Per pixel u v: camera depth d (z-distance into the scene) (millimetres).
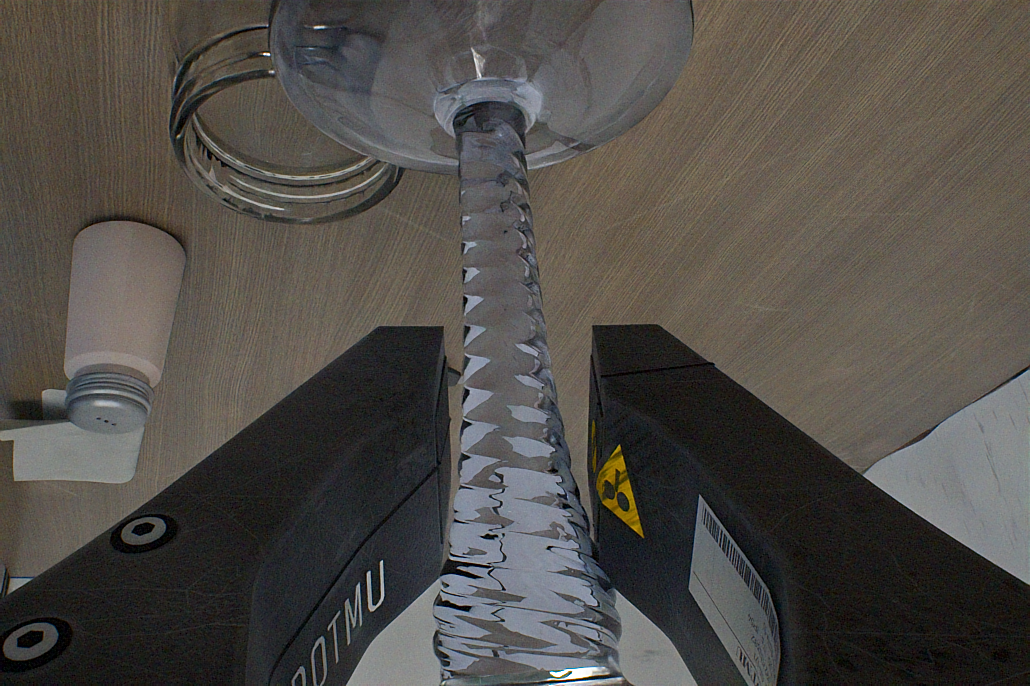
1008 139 509
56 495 787
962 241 593
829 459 90
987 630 68
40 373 614
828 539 78
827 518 81
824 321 665
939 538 78
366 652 1033
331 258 538
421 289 576
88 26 383
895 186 535
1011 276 637
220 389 658
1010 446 783
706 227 551
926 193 544
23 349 587
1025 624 69
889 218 562
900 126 490
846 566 75
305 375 654
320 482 87
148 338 464
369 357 112
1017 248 607
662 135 477
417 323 610
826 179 523
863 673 64
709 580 90
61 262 515
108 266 469
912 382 771
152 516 81
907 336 698
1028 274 638
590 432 121
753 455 91
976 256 610
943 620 69
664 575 101
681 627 99
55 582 74
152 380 471
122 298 463
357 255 538
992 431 800
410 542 105
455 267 559
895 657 66
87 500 803
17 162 446
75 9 375
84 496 795
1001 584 73
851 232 571
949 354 732
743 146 491
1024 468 769
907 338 701
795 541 78
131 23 384
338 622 93
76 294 467
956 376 769
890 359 729
